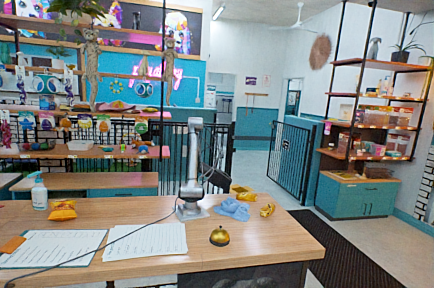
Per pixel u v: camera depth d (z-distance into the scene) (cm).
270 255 94.4
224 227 110.7
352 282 210.5
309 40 550.3
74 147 233.1
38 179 111.7
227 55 619.3
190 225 110.4
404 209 330.7
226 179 137.8
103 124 213.4
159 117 229.2
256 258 93.2
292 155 393.1
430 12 304.2
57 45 427.9
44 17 416.9
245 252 94.2
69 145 231.7
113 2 435.3
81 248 89.3
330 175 317.6
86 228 102.5
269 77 656.5
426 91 292.9
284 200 369.1
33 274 76.3
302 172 350.1
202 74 497.8
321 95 505.3
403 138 317.5
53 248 88.3
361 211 316.5
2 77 193.4
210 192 379.3
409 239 285.4
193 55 483.3
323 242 266.7
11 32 410.8
